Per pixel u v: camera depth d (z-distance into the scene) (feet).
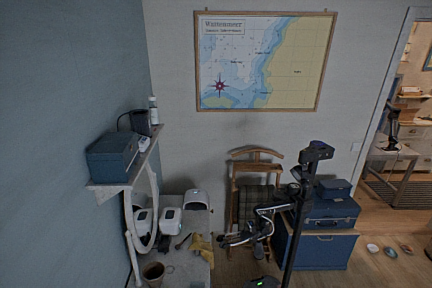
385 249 7.762
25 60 1.866
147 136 3.977
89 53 2.859
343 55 5.662
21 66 1.826
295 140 6.695
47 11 2.121
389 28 5.409
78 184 2.612
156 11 5.174
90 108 2.879
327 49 5.530
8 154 1.706
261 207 4.457
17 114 1.787
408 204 10.029
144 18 5.232
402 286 6.716
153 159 6.075
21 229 1.822
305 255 6.872
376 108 6.242
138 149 3.287
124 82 4.028
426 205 9.977
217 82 5.868
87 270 2.799
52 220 2.180
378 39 5.512
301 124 6.471
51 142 2.169
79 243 2.629
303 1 5.134
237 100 6.089
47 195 2.114
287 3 5.146
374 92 6.093
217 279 6.872
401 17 5.309
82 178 2.694
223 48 5.509
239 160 6.969
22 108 1.835
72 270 2.494
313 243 6.644
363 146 6.765
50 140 2.156
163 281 4.057
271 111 6.210
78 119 2.616
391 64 5.729
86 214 2.779
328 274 7.042
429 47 10.609
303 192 4.488
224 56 5.590
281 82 5.895
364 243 8.119
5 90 1.683
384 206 9.922
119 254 3.785
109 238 3.411
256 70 5.751
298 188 4.677
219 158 6.926
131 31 4.395
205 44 5.462
